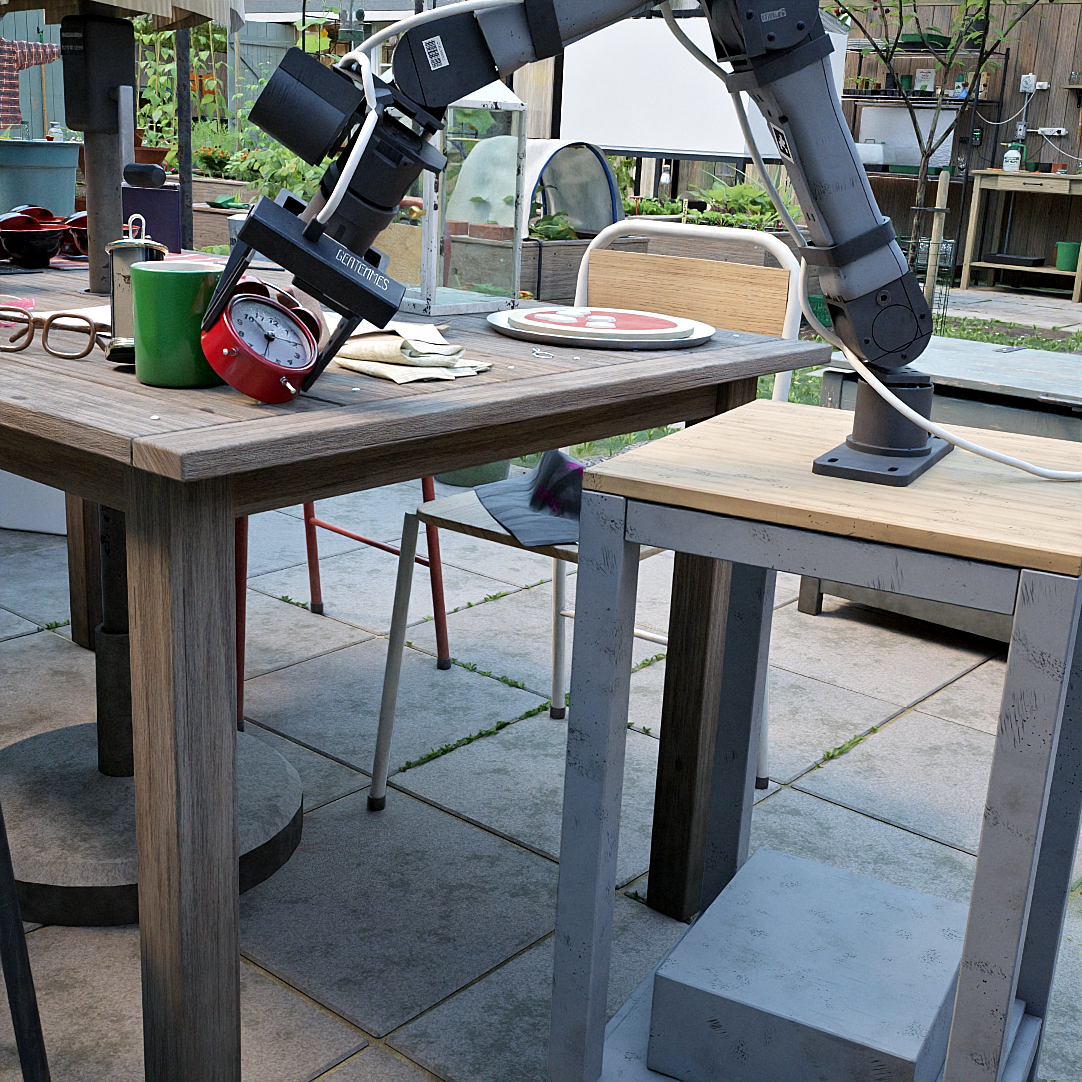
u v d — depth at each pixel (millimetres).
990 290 10426
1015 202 10568
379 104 999
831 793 2154
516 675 2559
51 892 1687
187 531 1032
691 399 1555
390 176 1024
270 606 2855
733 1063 1213
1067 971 1714
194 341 1130
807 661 2703
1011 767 970
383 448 1197
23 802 1827
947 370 2719
